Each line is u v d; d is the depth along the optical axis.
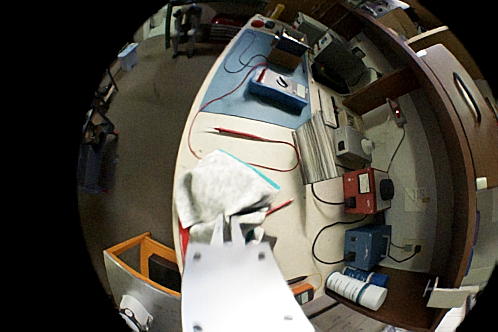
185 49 0.734
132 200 0.518
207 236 0.166
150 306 0.144
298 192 0.349
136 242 0.362
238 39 0.305
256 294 0.061
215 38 0.858
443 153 0.258
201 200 0.190
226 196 0.212
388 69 0.423
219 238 0.120
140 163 0.588
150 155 0.648
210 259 0.073
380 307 0.202
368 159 0.447
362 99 0.470
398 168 0.455
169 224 0.692
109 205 0.329
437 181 0.283
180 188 0.185
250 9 0.692
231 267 0.074
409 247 0.350
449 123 0.122
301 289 0.290
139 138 0.575
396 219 0.444
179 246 0.190
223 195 0.207
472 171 0.075
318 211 0.373
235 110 0.288
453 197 0.221
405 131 0.416
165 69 0.641
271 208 0.307
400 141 0.430
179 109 0.793
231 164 0.240
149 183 0.634
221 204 0.207
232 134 0.282
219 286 0.057
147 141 0.628
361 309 0.220
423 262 0.290
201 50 0.861
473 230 0.060
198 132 0.241
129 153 0.513
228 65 0.283
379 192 0.355
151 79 0.558
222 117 0.272
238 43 0.301
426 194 0.339
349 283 0.289
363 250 0.335
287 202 0.321
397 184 0.457
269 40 0.381
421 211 0.350
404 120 0.394
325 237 0.375
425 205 0.337
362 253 0.336
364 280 0.307
